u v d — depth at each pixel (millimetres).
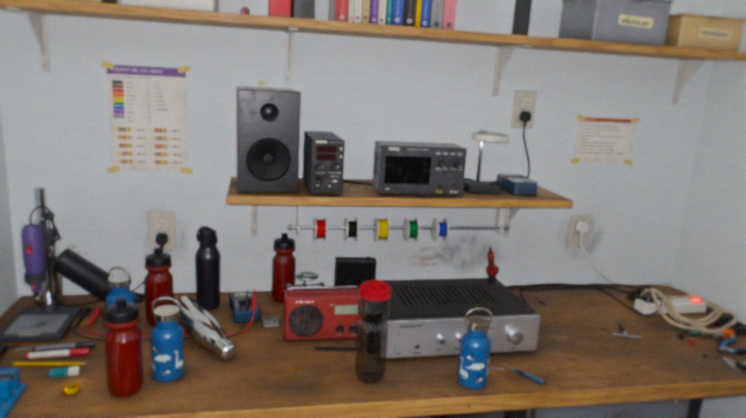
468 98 1807
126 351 1185
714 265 1926
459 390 1319
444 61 1763
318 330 1504
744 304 1807
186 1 1388
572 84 1863
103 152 1636
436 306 1509
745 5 1814
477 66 1787
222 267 1785
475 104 1816
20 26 1520
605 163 1956
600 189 1977
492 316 1467
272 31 1645
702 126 1983
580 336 1637
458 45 1760
